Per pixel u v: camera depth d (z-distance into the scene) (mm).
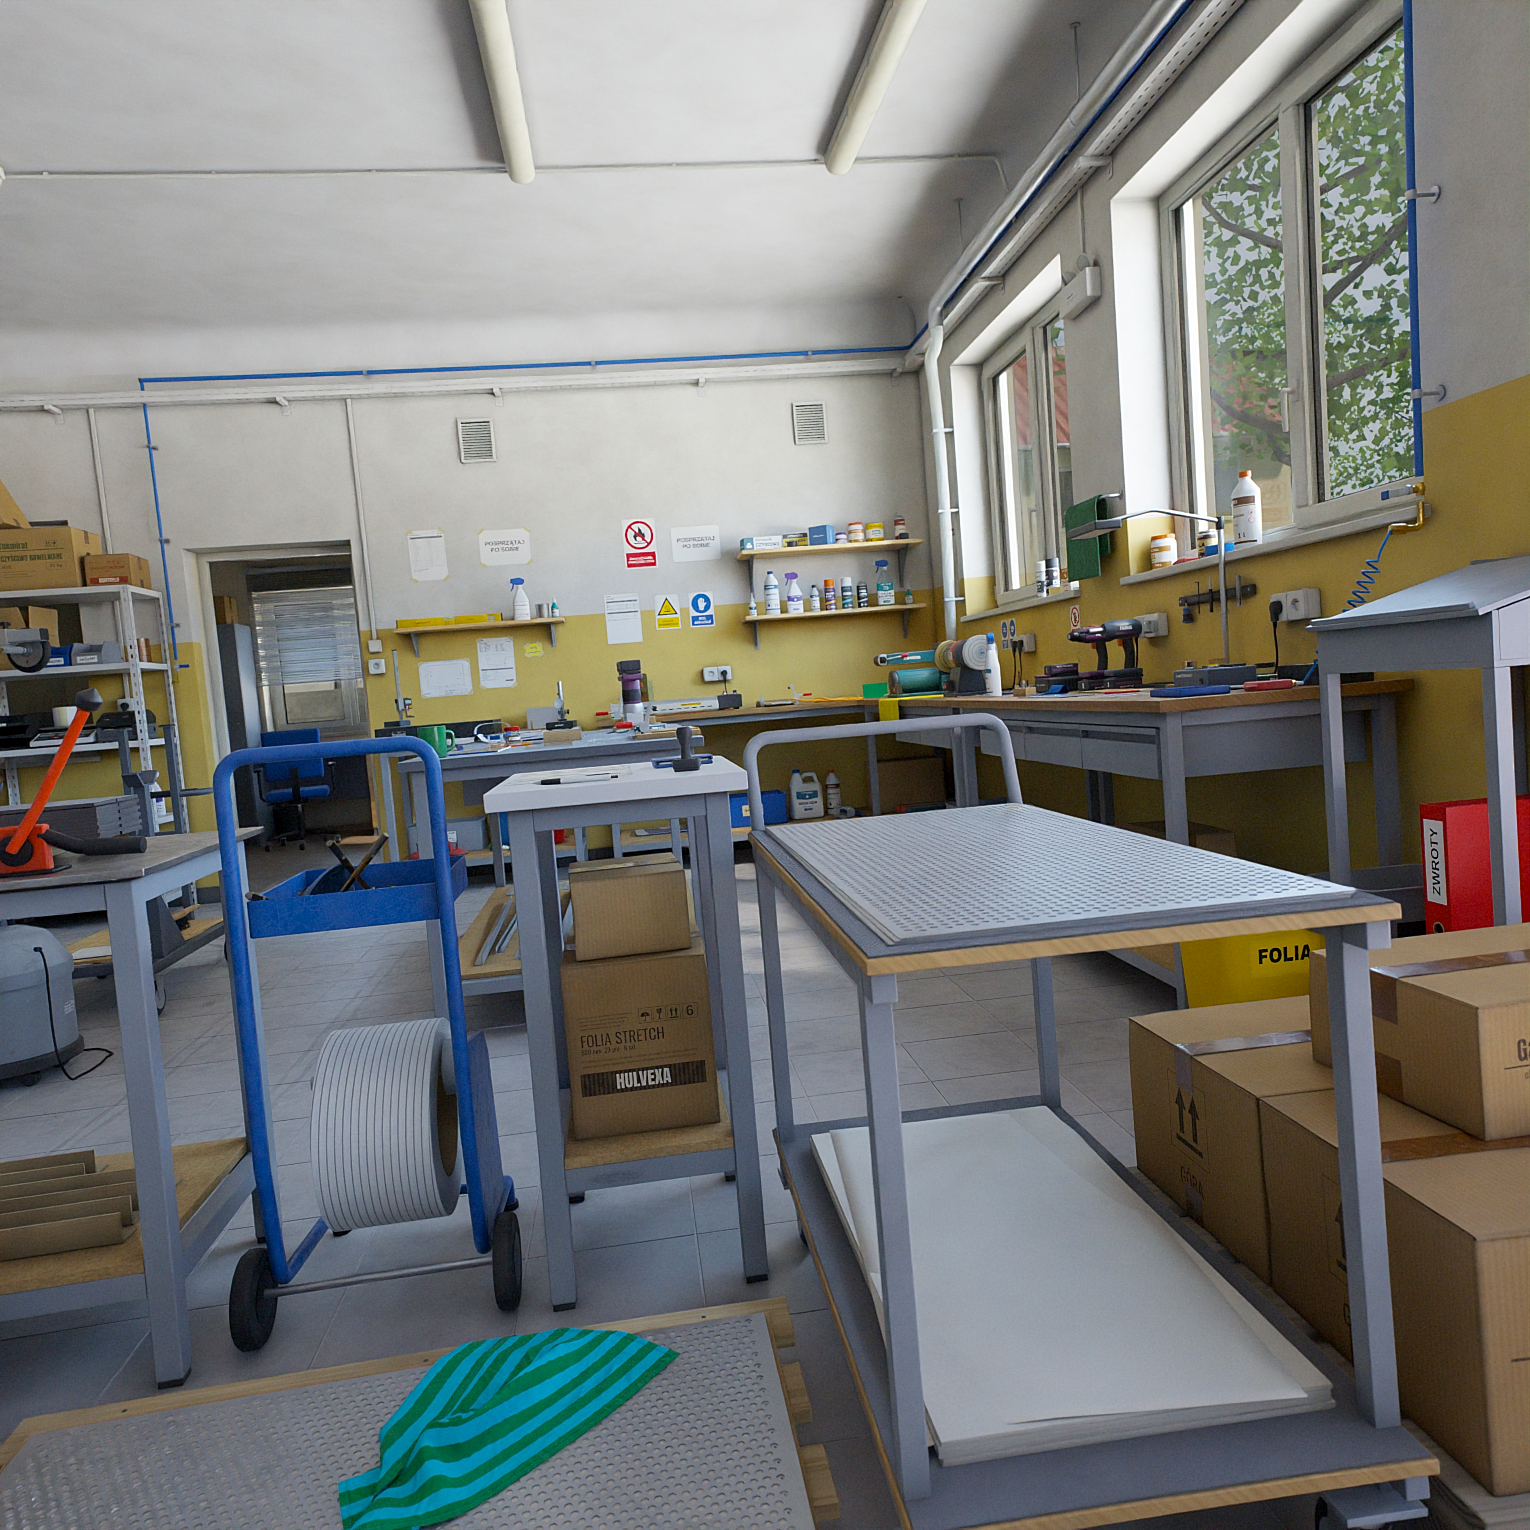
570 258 5813
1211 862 1327
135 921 1728
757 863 1955
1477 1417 1153
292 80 4062
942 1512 1094
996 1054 2937
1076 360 4719
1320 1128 1398
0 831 1718
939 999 3468
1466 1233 1141
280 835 9238
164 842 2081
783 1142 1983
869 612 7005
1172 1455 1148
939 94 4500
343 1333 1876
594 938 1949
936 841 1664
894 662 5990
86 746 6125
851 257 6111
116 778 6592
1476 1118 1336
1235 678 3125
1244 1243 1577
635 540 6872
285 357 6583
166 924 4241
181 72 3974
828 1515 1246
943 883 1329
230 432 6571
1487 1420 1141
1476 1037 1325
